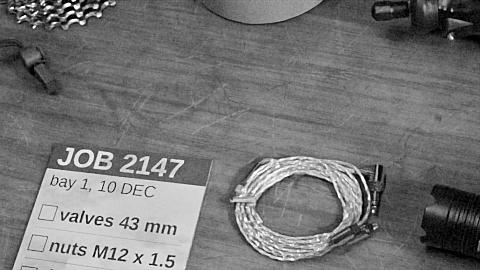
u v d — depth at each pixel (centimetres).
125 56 68.1
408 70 63.7
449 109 61.8
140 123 65.1
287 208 60.3
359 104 63.1
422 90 62.8
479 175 59.2
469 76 62.7
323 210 59.8
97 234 61.3
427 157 60.4
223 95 65.1
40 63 67.8
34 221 62.5
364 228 57.9
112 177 63.2
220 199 61.4
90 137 65.3
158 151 63.8
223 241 59.9
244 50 66.7
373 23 66.0
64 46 69.4
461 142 60.5
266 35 67.0
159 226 60.9
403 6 61.9
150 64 67.4
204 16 68.7
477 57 63.3
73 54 68.9
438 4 60.8
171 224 60.8
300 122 63.1
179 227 60.6
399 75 63.6
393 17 62.2
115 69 67.7
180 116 64.9
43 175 64.4
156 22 69.1
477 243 54.4
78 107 66.6
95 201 62.5
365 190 59.6
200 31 68.1
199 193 61.5
